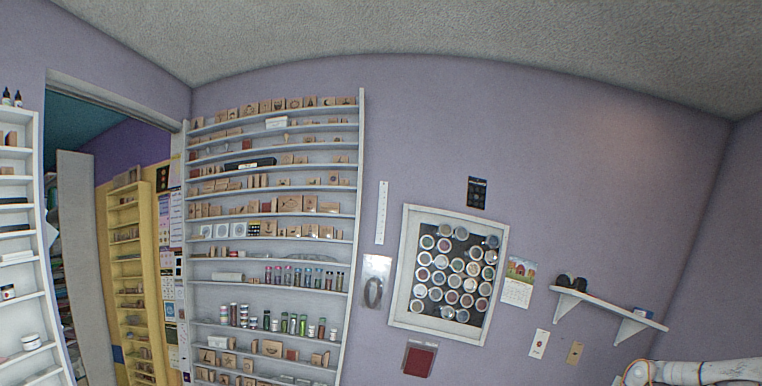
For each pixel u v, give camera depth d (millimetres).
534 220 594
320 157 847
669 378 243
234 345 1400
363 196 868
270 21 431
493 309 827
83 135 1089
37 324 668
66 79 408
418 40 402
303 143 796
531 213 588
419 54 463
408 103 599
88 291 1604
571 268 583
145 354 1674
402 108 620
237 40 527
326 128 748
